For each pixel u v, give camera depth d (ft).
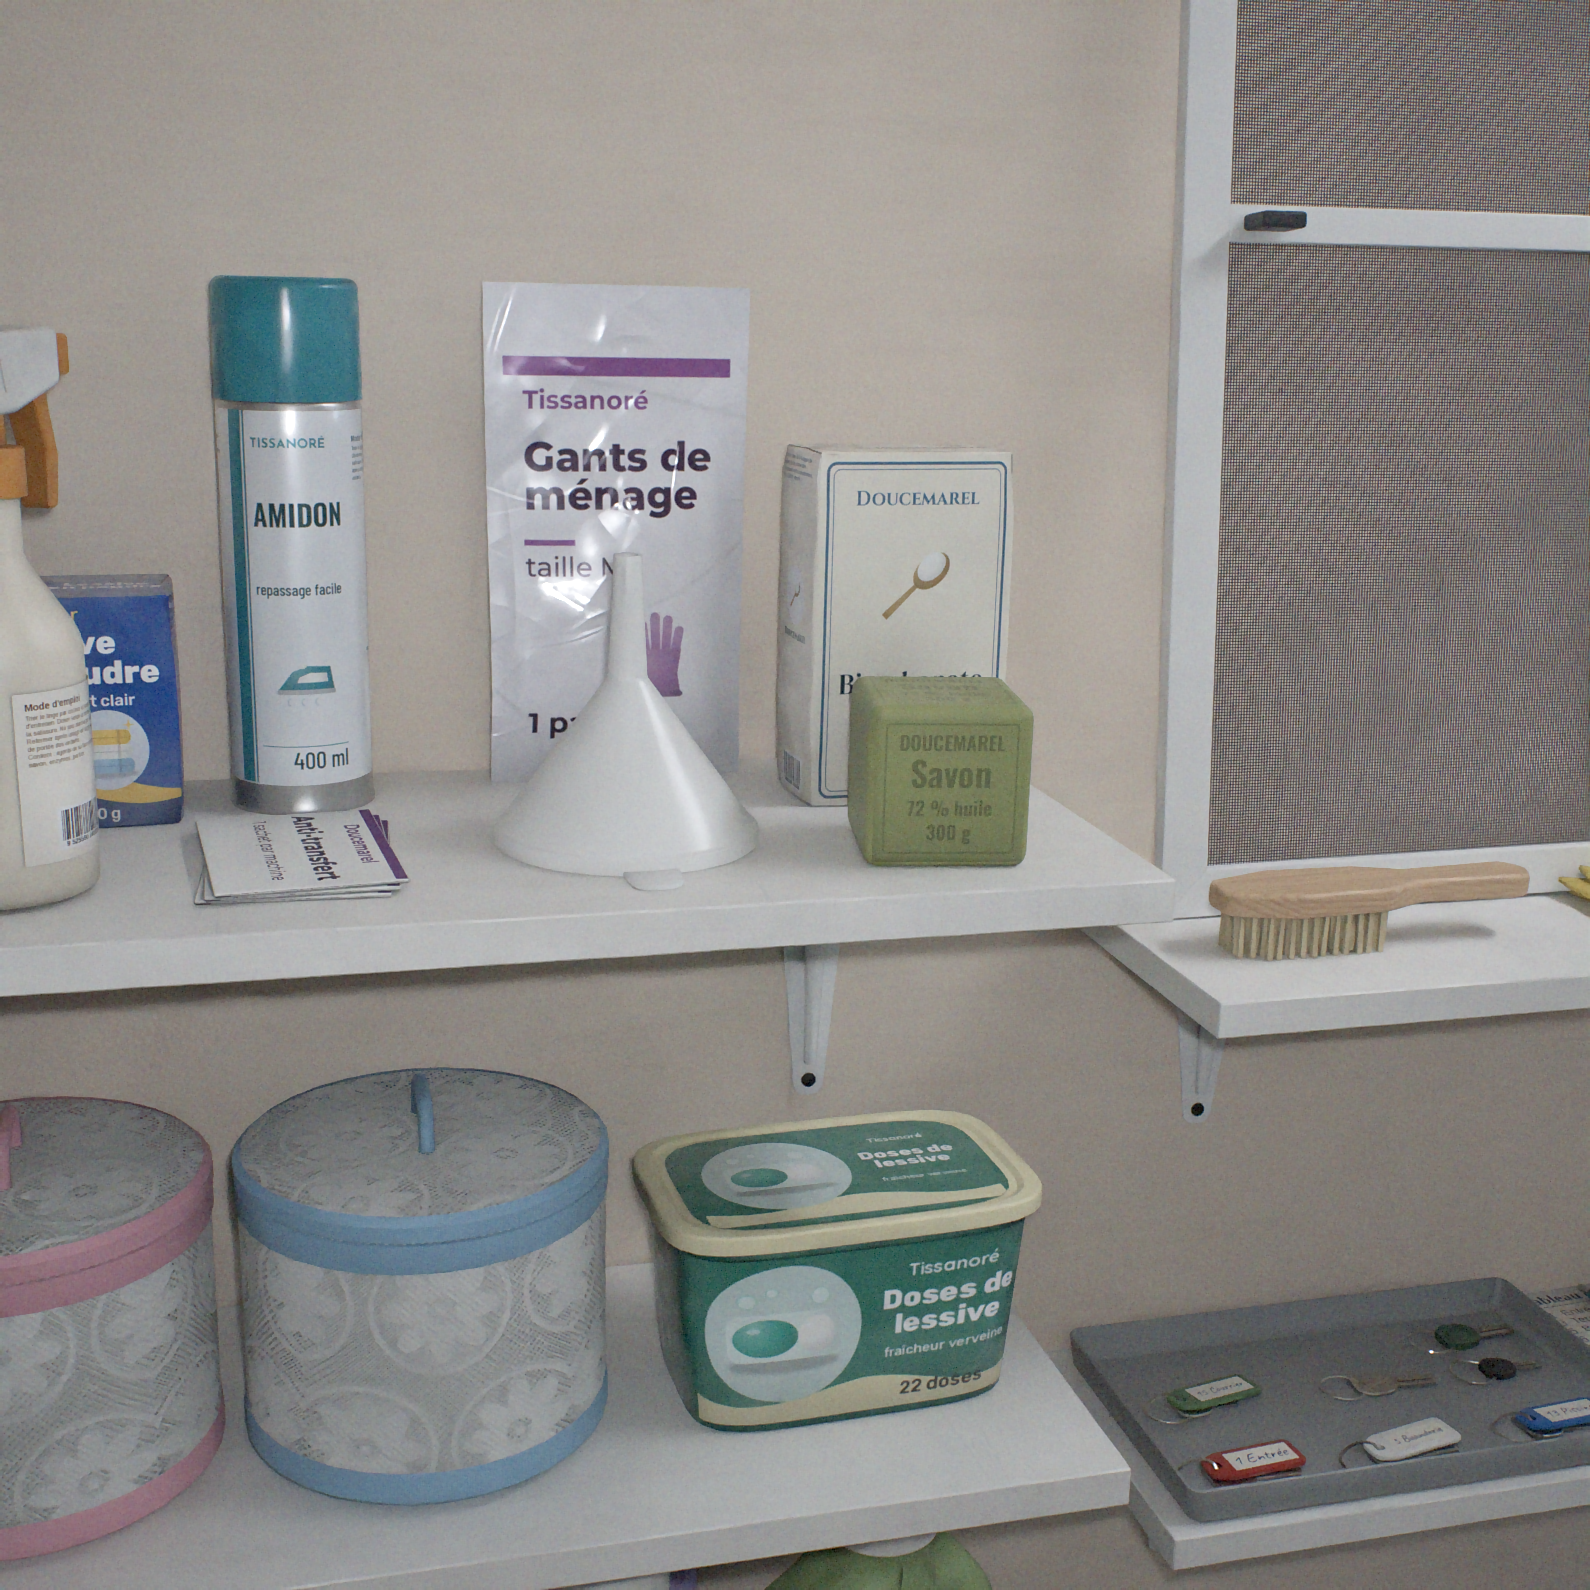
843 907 2.585
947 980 3.540
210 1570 2.651
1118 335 3.322
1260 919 3.206
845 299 3.185
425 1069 3.170
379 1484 2.755
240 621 2.855
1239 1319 3.820
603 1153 2.892
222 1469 2.875
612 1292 3.407
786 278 3.152
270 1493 2.821
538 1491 2.843
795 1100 3.520
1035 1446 2.985
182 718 3.075
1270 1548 3.280
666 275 3.101
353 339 2.816
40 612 2.401
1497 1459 3.386
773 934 2.568
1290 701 3.582
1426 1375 3.698
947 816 2.705
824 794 3.025
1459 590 3.617
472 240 3.012
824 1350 2.986
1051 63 3.177
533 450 3.012
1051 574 3.398
